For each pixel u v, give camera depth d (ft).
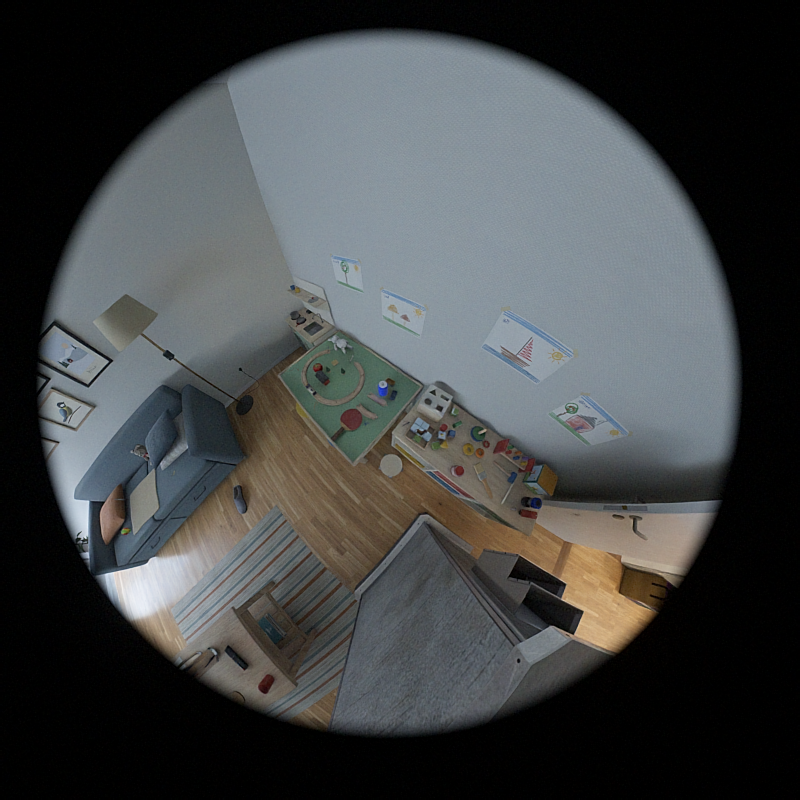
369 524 3.417
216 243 2.371
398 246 1.781
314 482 3.935
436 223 1.298
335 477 4.047
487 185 0.784
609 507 1.054
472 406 3.032
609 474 1.359
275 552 2.772
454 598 0.986
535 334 1.394
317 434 4.698
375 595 1.963
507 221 0.906
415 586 1.558
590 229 0.535
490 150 0.567
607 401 1.081
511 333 1.600
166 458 2.303
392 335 3.303
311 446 4.488
